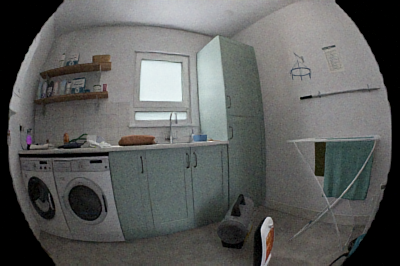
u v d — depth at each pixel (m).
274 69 1.875
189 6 1.665
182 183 1.594
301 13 1.246
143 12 1.654
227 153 1.848
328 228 1.065
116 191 1.300
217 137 2.000
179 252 1.215
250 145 1.996
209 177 1.729
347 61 0.932
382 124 0.601
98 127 1.751
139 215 1.386
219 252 1.195
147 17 1.793
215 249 1.249
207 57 2.096
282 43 1.675
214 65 1.969
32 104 1.135
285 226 1.440
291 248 1.017
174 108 2.255
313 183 1.467
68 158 1.108
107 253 1.018
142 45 1.999
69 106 1.558
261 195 2.077
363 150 0.660
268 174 2.075
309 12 1.125
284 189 1.831
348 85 1.009
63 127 1.519
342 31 0.805
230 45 1.926
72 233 1.020
